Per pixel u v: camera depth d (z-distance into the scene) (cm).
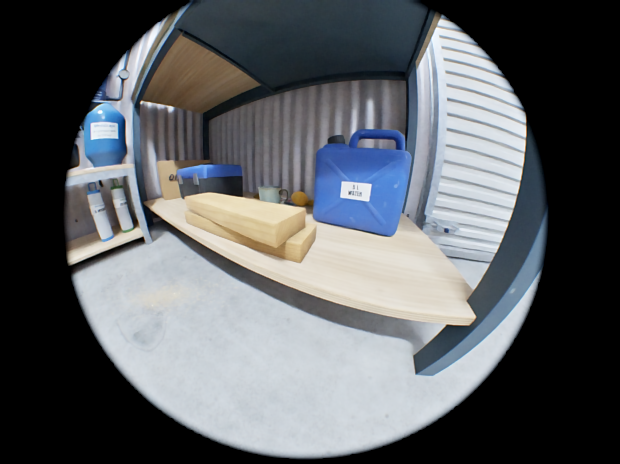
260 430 7.0
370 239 28.9
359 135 30.3
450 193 42.7
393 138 27.2
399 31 17.1
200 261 41.9
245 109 75.5
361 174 28.6
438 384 9.7
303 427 8.0
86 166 25.9
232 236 24.7
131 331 13.3
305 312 28.4
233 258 21.8
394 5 10.3
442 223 46.6
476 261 40.3
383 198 27.6
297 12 16.5
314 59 35.2
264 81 48.5
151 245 45.2
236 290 32.7
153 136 58.8
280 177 79.1
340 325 25.1
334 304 30.6
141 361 9.6
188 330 19.4
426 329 20.7
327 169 32.0
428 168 46.4
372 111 50.8
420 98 40.1
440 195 45.6
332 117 57.8
